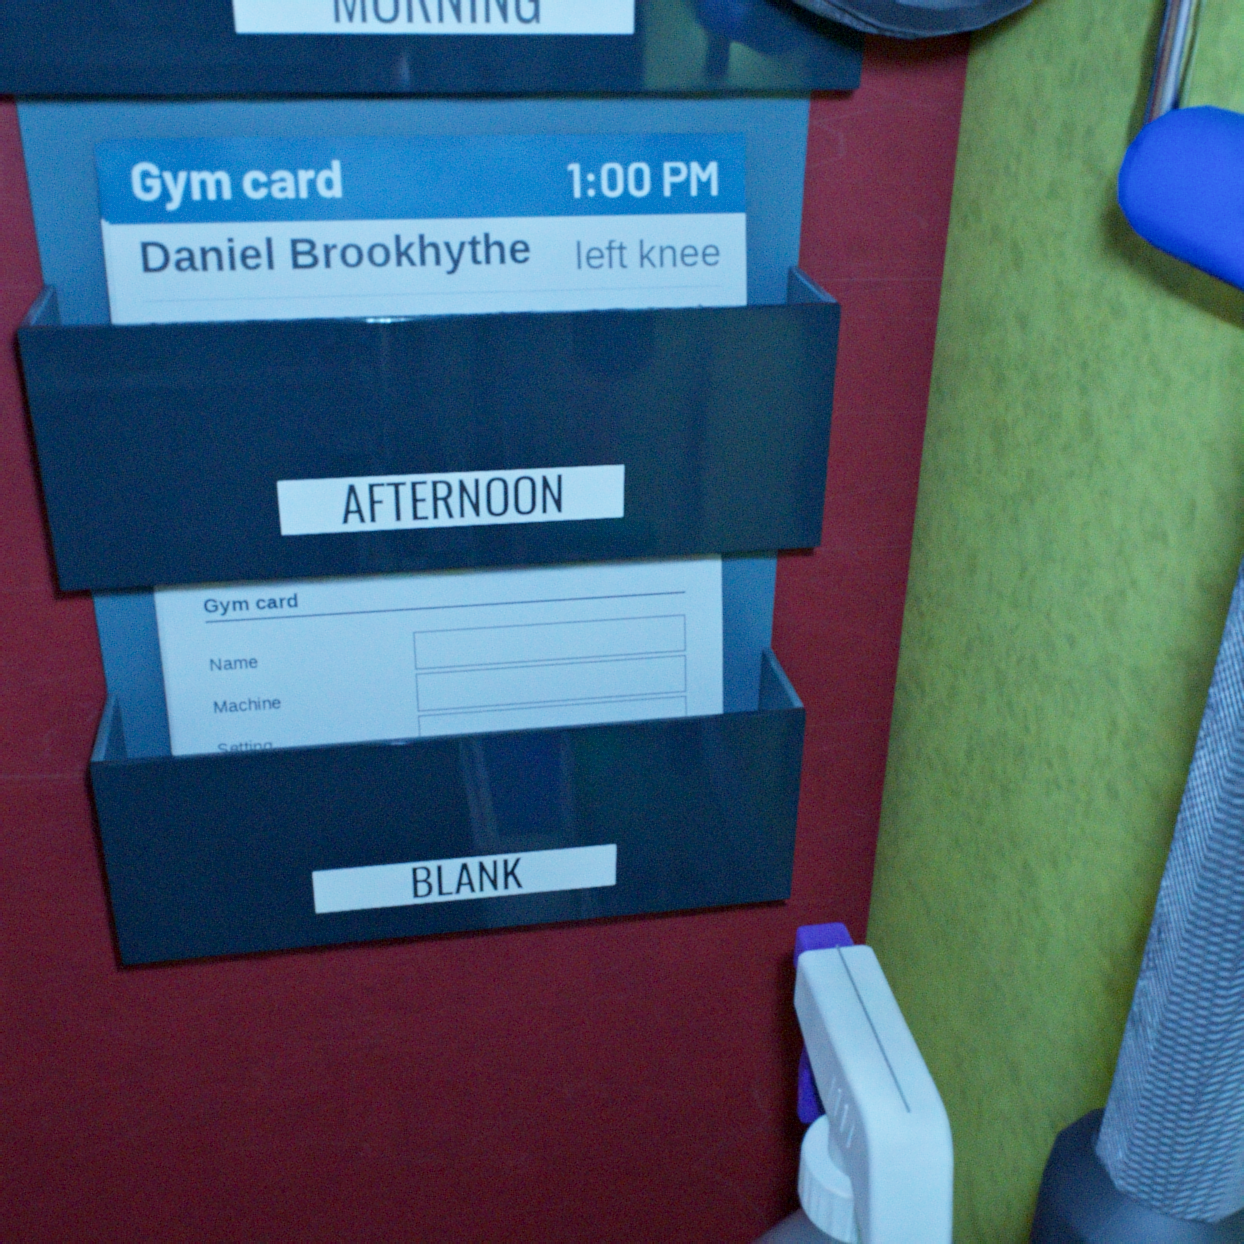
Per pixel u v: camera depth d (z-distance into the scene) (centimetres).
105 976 61.4
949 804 57.0
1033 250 47.1
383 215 48.5
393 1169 69.0
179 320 48.1
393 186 48.4
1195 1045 23.8
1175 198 29.3
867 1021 44.1
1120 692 43.4
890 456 57.2
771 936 66.8
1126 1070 25.3
